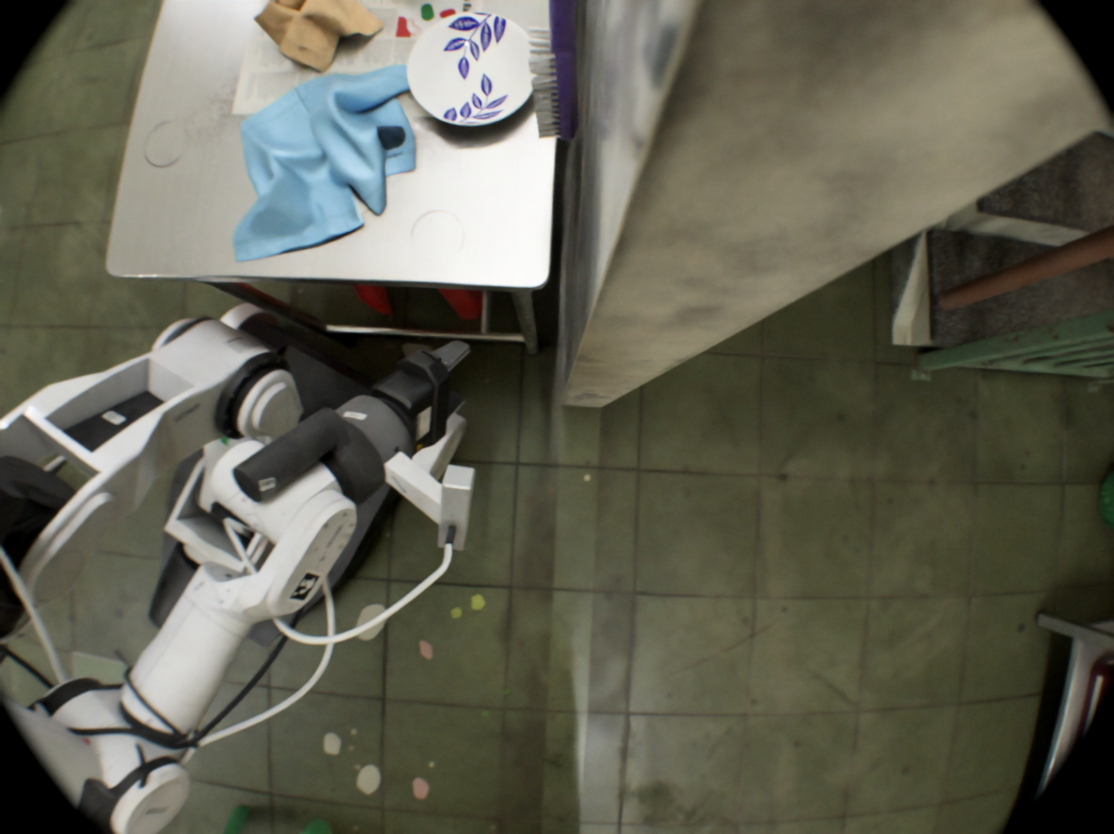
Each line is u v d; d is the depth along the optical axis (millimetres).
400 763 1281
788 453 1334
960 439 1337
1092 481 1328
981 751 1279
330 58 622
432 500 484
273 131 615
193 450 720
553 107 446
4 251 1369
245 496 442
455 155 619
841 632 1304
